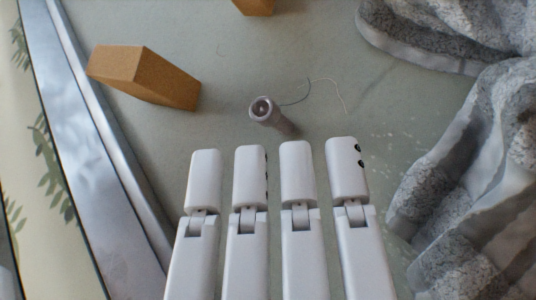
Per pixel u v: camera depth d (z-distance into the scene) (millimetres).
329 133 219
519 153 120
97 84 359
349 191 115
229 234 111
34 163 398
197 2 315
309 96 233
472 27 163
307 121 229
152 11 348
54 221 347
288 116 237
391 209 180
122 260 230
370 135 206
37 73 344
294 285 95
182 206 265
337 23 235
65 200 344
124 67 231
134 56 228
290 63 247
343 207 114
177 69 259
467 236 138
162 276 231
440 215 168
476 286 138
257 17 273
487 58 178
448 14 171
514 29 150
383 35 207
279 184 228
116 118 333
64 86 343
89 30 408
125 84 243
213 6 302
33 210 375
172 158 282
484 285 138
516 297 141
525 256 135
